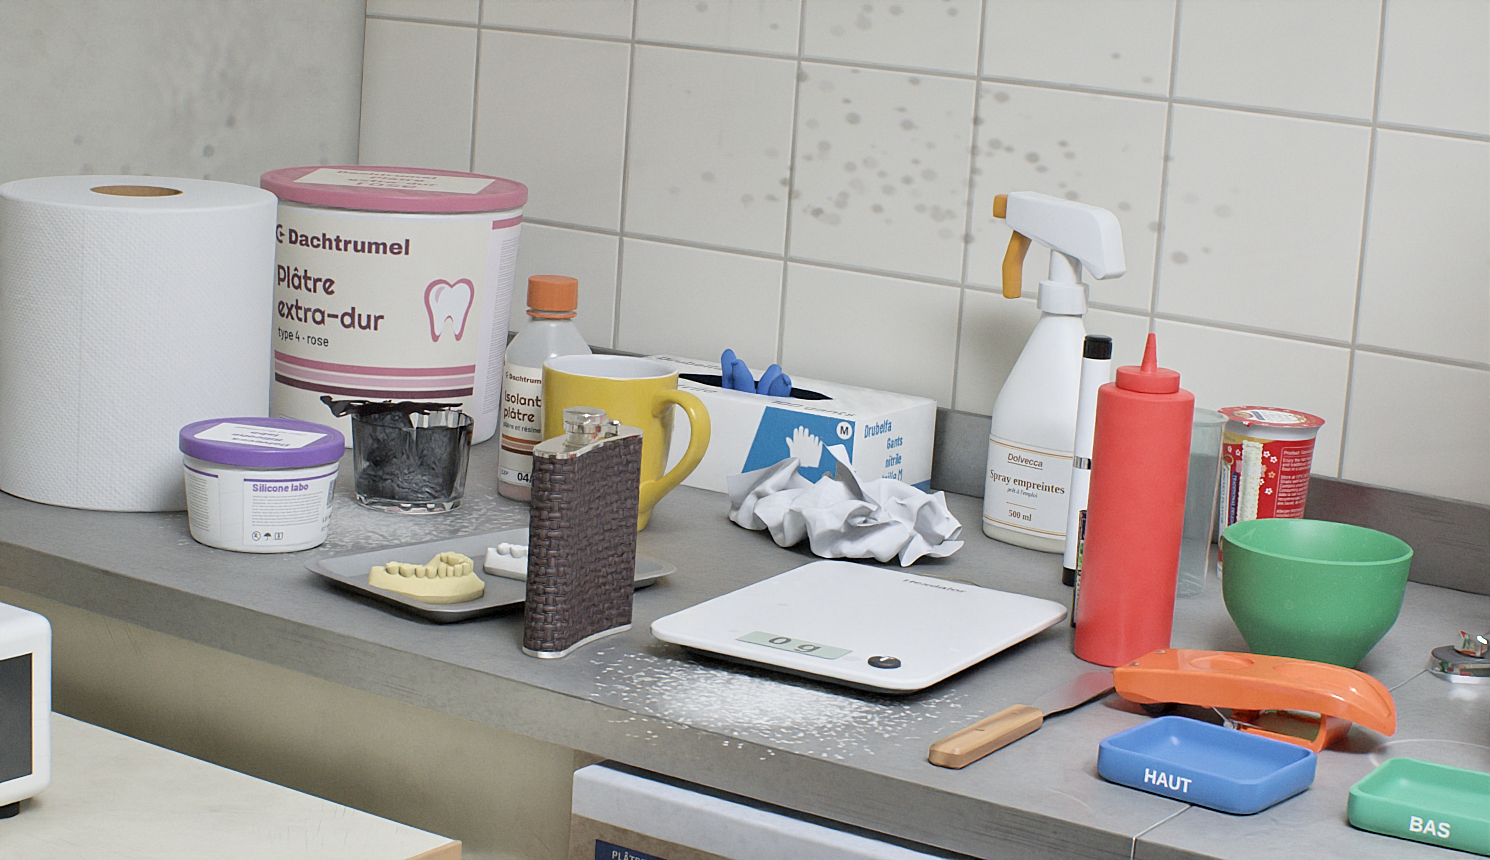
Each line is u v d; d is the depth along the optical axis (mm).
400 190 2061
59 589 1702
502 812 1578
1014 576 1812
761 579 1763
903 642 1567
